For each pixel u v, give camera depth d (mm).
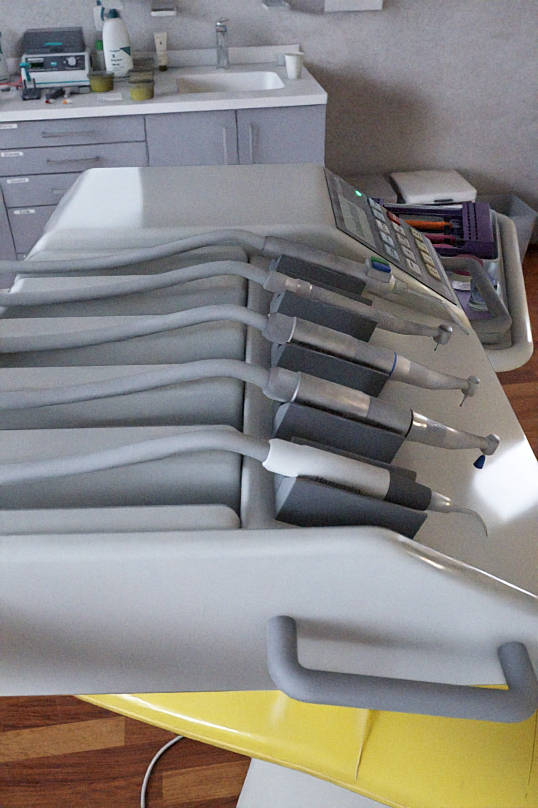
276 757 877
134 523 366
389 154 3276
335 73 3056
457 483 477
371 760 839
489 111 3228
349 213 704
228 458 410
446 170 3280
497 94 3192
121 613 371
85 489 419
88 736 1599
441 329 574
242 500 395
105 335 494
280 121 2569
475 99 3191
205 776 1522
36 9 2786
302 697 344
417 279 678
